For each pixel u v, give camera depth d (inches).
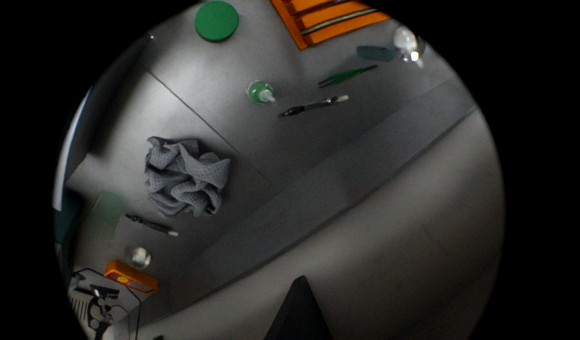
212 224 13.66
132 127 6.26
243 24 4.66
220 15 3.48
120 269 12.27
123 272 12.50
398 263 8.13
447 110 7.92
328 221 10.63
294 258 12.01
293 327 5.96
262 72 6.83
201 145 8.77
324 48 6.37
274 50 6.06
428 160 9.13
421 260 7.39
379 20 4.40
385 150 10.03
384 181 9.54
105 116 5.06
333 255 10.59
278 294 11.37
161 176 8.00
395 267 8.14
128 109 5.52
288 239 11.32
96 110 3.87
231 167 10.55
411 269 7.55
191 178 9.76
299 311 7.21
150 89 5.41
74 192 6.46
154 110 6.25
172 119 7.03
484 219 5.60
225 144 9.28
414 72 7.95
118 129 5.91
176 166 8.68
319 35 5.05
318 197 11.49
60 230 4.81
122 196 8.65
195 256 16.06
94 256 10.81
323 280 10.20
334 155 12.31
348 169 11.10
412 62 7.28
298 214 11.77
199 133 8.21
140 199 9.46
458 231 6.54
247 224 14.07
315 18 4.35
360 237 10.11
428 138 8.37
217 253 14.60
